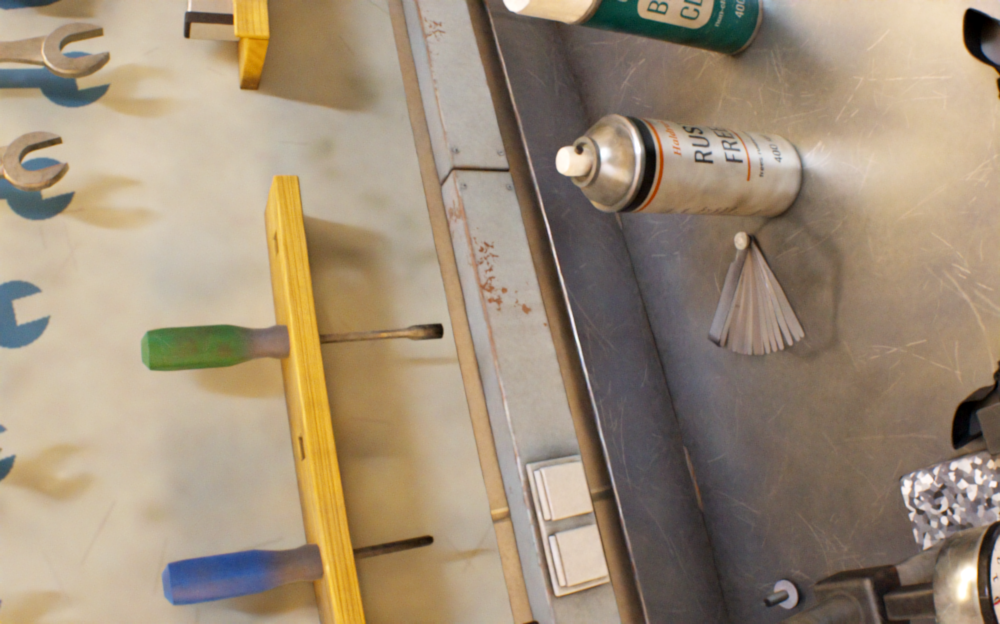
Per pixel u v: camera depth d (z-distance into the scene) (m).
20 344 0.465
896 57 0.429
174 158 0.570
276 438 0.521
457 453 0.577
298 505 0.509
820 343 0.506
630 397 0.643
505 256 0.653
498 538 0.589
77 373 0.476
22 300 0.477
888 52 0.434
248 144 0.604
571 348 0.693
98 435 0.467
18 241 0.490
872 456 0.466
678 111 0.631
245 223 0.576
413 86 0.738
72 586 0.423
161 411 0.493
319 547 0.471
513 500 0.589
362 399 0.561
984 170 0.382
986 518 0.352
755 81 0.546
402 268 0.621
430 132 0.711
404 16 0.766
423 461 0.562
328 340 0.524
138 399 0.489
